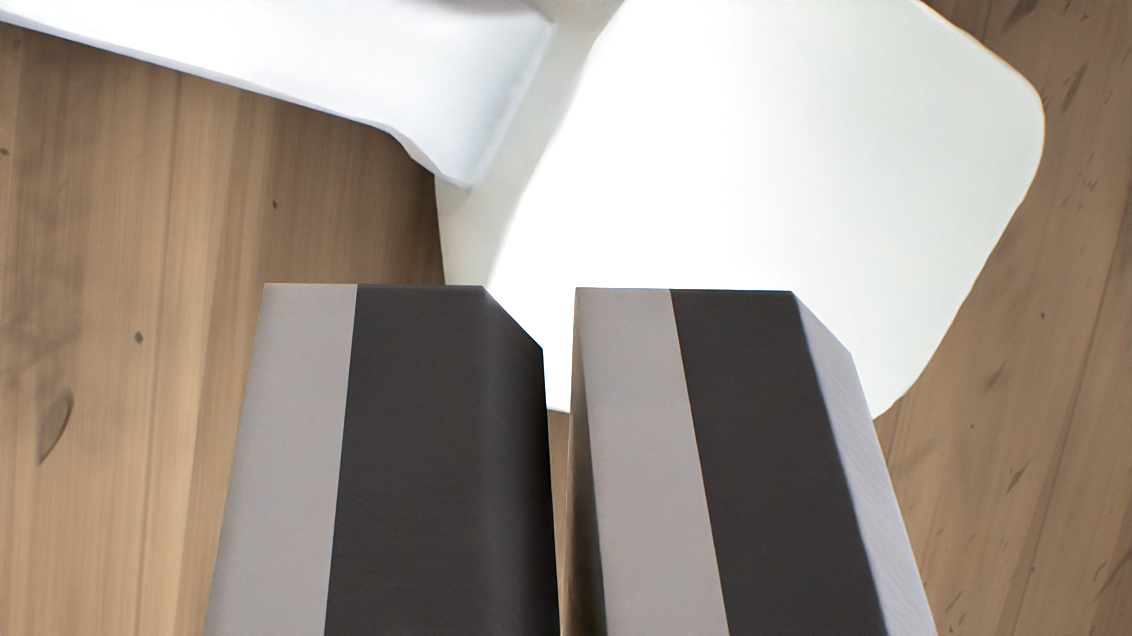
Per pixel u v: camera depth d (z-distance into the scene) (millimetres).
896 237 356
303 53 284
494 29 298
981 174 358
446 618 72
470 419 83
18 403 297
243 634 71
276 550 75
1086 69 388
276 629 71
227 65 279
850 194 346
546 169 303
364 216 315
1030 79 381
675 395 85
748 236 338
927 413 405
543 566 78
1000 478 427
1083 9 381
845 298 355
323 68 287
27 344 294
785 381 86
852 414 86
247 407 83
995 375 412
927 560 425
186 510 321
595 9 299
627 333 89
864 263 355
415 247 323
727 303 91
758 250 340
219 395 315
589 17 299
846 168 343
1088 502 448
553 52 302
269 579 74
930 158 351
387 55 291
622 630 71
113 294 298
